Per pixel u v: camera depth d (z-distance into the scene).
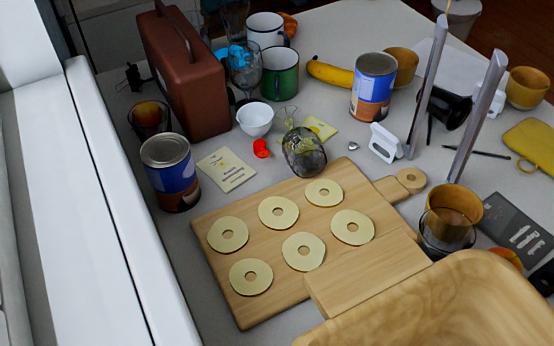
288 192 0.730
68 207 0.506
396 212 0.694
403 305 0.493
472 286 0.525
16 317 0.380
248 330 0.595
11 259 0.432
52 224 0.491
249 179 0.774
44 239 0.478
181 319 0.411
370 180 0.761
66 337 0.403
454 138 0.820
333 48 1.036
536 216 0.696
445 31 0.600
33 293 0.435
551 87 2.095
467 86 0.920
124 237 0.476
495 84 0.556
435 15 2.197
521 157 0.781
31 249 0.470
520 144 0.785
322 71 0.928
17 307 0.394
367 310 0.472
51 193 0.522
